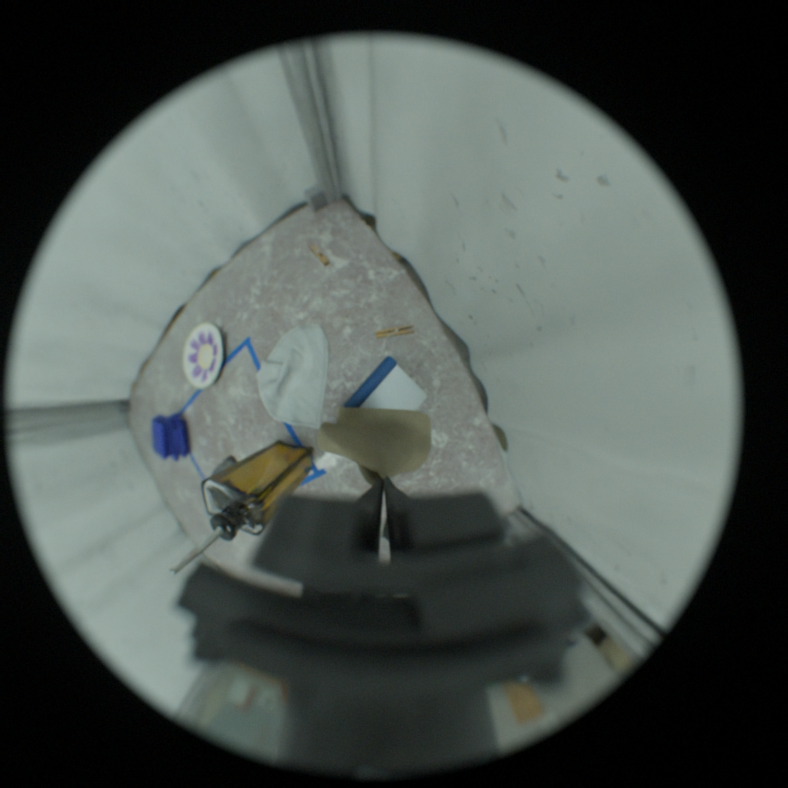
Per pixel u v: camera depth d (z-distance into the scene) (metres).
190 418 0.298
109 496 0.189
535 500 0.238
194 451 0.307
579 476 0.131
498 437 0.774
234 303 0.268
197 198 0.121
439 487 0.297
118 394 0.262
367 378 0.263
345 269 0.259
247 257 0.256
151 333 0.249
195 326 0.274
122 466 0.254
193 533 0.345
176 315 0.325
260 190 0.170
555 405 0.137
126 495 0.233
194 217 0.140
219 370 0.283
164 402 0.297
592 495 0.112
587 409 0.099
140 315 0.200
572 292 0.076
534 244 0.076
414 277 0.900
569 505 0.145
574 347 0.090
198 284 0.255
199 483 0.317
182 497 0.328
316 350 0.261
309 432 0.291
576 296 0.074
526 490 0.258
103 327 0.140
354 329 0.271
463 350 0.942
